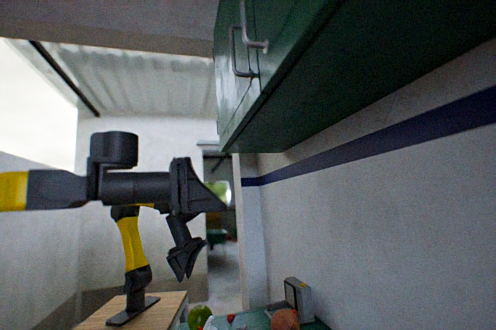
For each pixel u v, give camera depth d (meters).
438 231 0.348
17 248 1.660
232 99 0.595
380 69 0.334
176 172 0.360
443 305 0.344
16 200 0.288
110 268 2.678
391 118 0.420
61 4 1.071
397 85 0.388
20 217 1.699
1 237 1.517
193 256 0.716
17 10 1.018
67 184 0.305
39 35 1.120
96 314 0.779
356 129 0.504
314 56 0.293
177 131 3.168
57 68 1.964
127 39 1.185
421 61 0.321
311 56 0.293
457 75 0.319
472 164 0.305
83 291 2.574
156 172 0.370
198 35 1.221
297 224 0.775
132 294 0.767
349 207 0.532
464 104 0.312
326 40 0.264
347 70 0.331
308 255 0.712
